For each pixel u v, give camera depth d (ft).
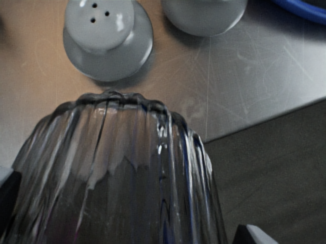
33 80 1.007
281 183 3.847
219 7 0.848
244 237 0.334
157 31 1.017
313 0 1.020
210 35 0.928
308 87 1.022
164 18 1.018
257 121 1.019
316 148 3.862
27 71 1.008
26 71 1.007
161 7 1.019
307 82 1.023
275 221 3.836
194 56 1.018
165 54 1.016
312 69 1.024
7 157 1.001
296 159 3.855
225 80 1.018
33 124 1.005
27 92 1.006
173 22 0.922
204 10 0.853
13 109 1.004
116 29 0.757
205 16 0.867
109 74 0.888
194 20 0.881
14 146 1.002
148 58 1.015
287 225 3.838
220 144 3.842
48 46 1.010
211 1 0.817
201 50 1.018
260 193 3.840
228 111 1.016
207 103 1.016
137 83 1.013
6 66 1.007
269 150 3.852
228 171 3.838
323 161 3.861
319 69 1.024
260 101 1.019
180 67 1.016
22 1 1.011
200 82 1.016
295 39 1.025
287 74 1.022
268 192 3.842
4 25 1.009
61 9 1.013
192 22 0.887
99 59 0.847
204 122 1.014
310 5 0.991
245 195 3.836
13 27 1.009
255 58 1.021
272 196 3.842
